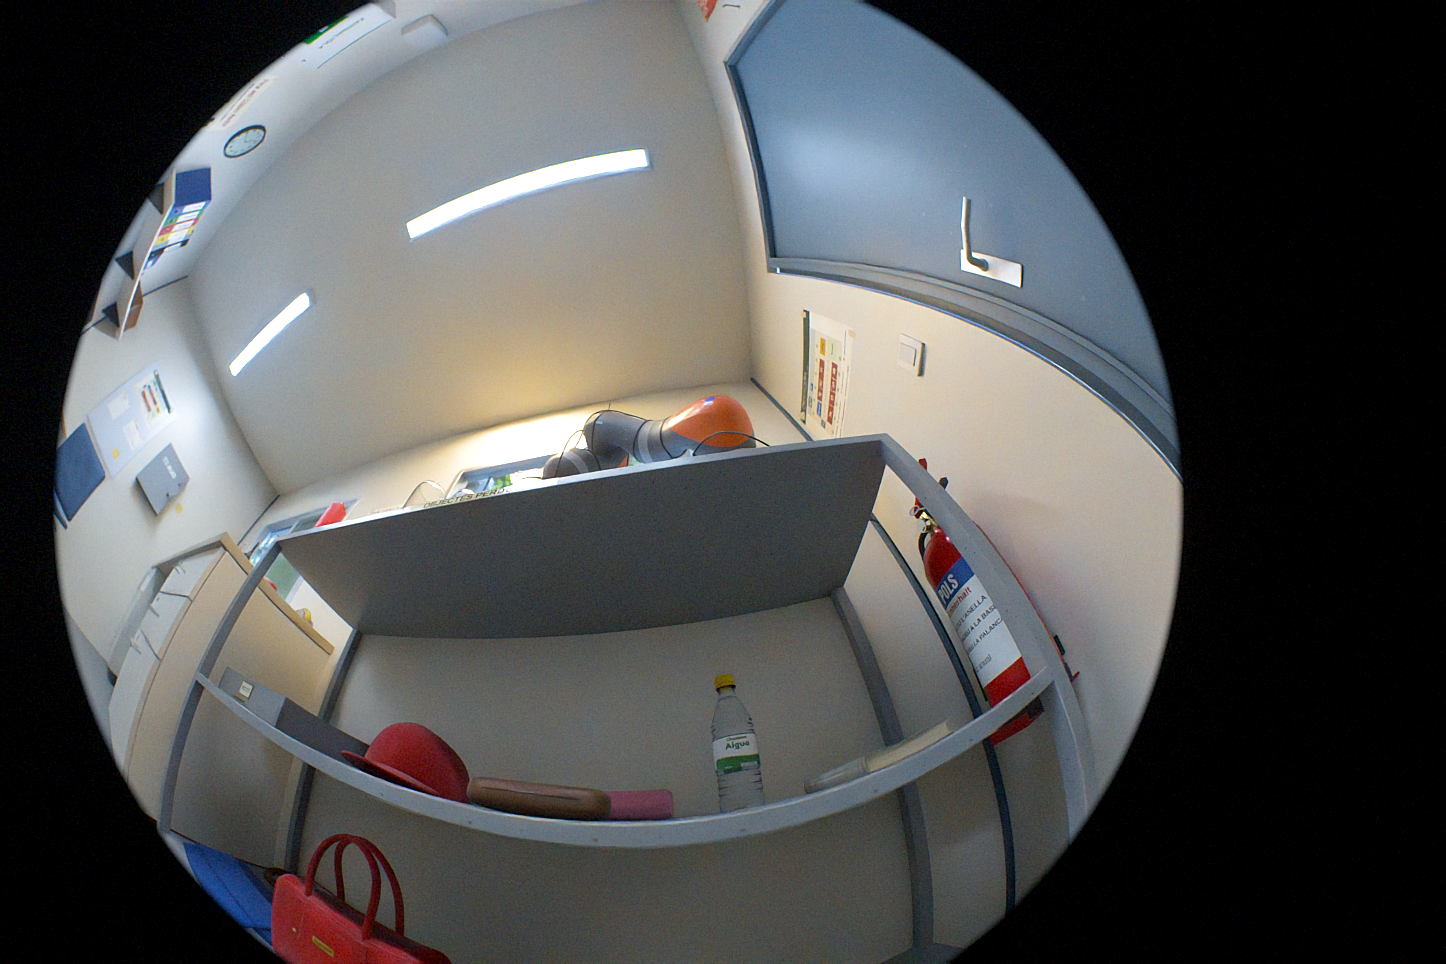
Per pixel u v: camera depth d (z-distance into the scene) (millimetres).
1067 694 83
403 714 649
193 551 533
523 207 1194
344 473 2068
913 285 448
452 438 1958
